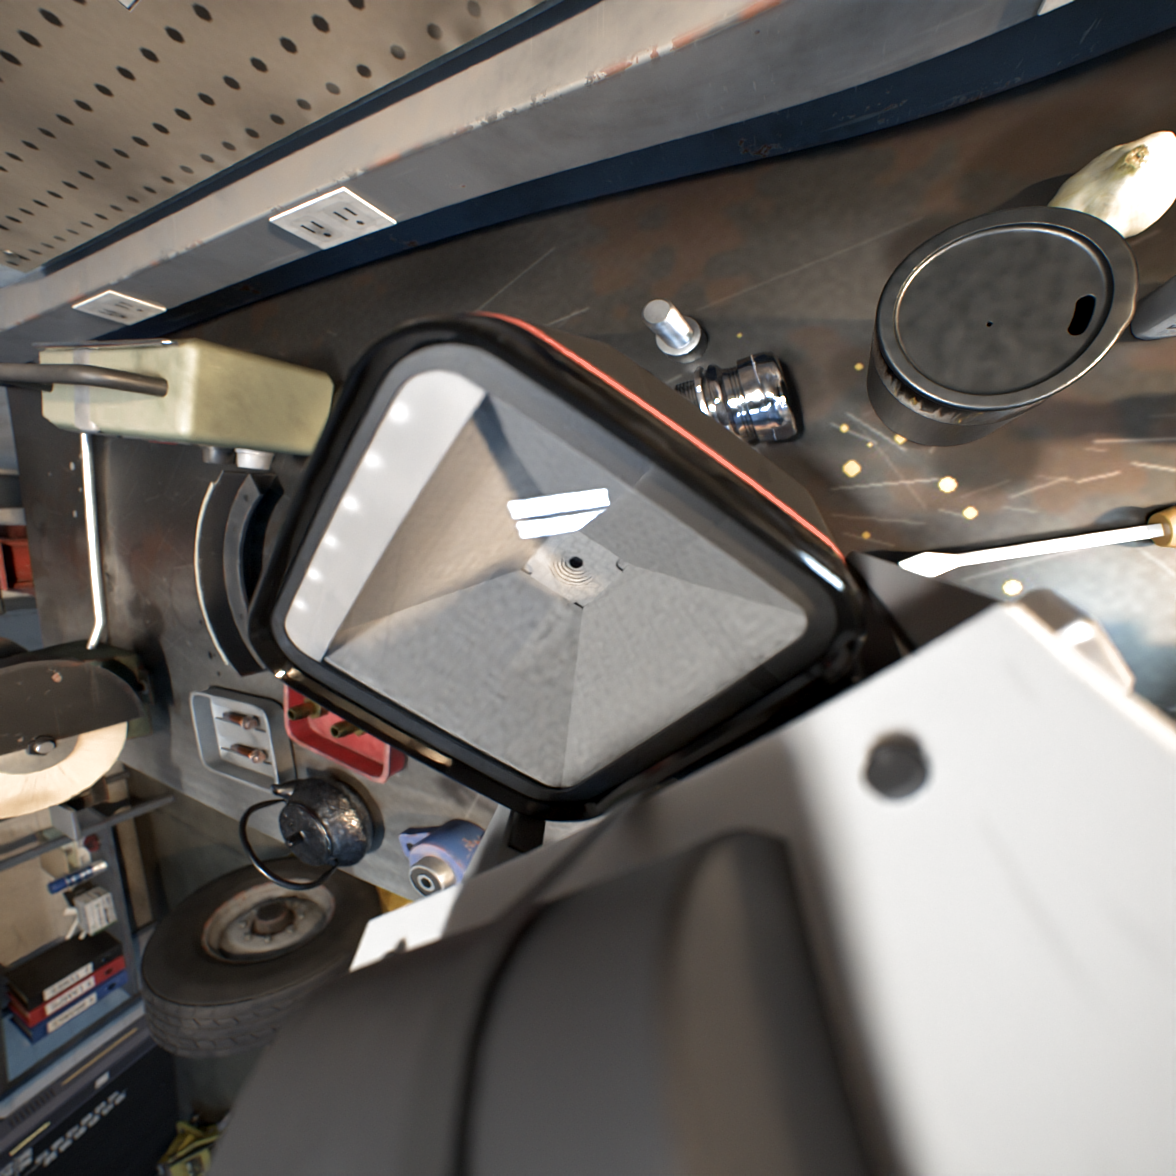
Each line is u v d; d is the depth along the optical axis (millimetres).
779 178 317
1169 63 243
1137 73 247
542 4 245
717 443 105
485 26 239
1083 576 281
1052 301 185
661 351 368
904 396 227
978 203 276
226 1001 1338
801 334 328
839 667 91
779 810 54
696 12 216
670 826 64
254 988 1376
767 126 291
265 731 615
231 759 658
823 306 320
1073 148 258
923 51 224
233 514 542
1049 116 260
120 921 2448
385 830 557
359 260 463
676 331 317
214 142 313
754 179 323
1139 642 273
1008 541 296
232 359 388
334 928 1629
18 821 2453
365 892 1823
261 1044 1373
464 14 234
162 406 377
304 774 604
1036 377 190
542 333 84
